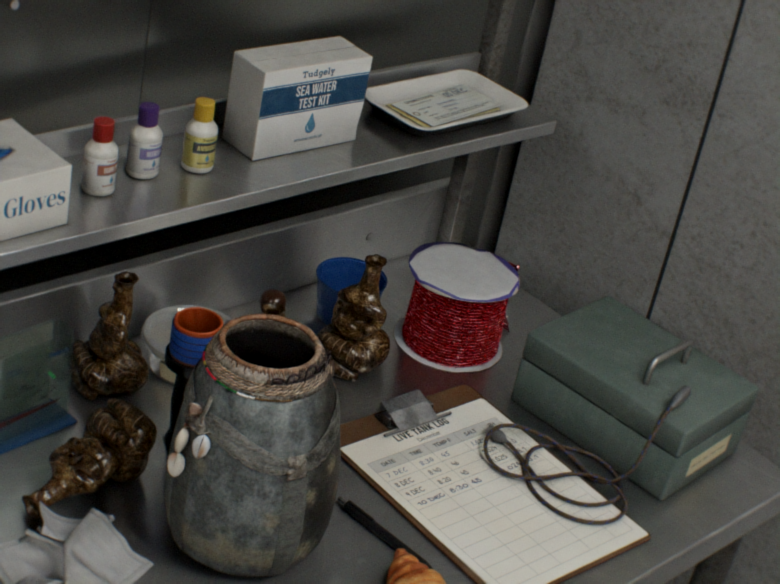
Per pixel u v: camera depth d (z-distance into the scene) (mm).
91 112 1625
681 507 1629
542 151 2141
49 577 1360
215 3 1667
